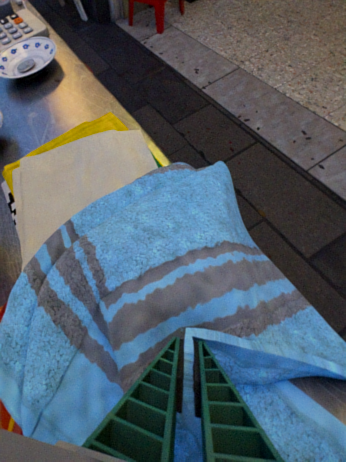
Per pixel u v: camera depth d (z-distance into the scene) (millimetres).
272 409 132
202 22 2079
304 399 135
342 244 1037
